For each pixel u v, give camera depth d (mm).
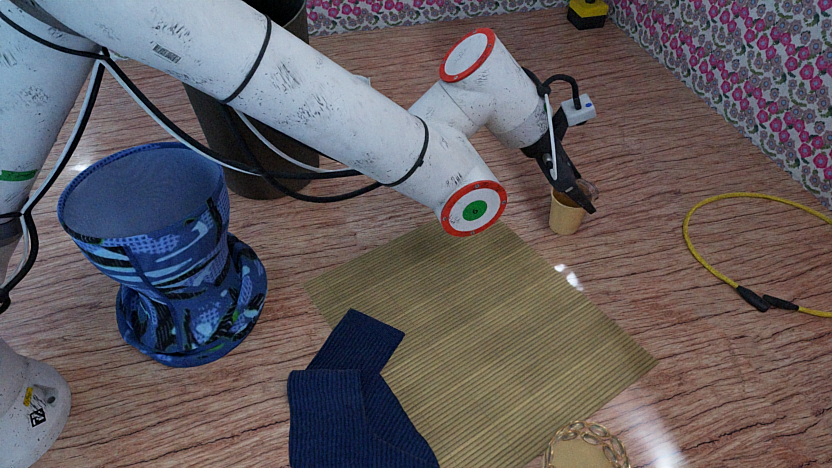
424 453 595
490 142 999
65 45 467
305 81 429
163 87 1132
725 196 889
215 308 663
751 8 946
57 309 737
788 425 624
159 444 609
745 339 705
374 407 634
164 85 1137
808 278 776
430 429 618
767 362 681
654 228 845
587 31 1309
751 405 641
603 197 895
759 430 620
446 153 550
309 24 1265
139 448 605
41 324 720
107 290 760
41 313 733
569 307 737
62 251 811
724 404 642
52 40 459
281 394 651
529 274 777
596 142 1000
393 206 880
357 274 777
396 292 755
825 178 871
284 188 582
